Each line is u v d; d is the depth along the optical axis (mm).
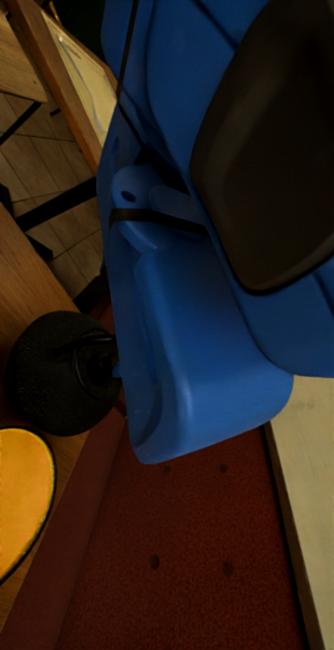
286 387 81
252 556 525
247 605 471
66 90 561
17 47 884
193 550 562
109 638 490
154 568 555
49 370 225
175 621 482
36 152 1503
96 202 2072
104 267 189
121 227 90
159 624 485
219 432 69
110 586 554
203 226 105
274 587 480
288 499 576
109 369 284
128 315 113
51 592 522
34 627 476
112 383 286
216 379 64
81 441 342
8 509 112
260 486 627
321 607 481
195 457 739
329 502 602
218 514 604
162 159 115
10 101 1400
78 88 622
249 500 609
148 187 103
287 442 752
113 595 540
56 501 284
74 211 1729
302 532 578
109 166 145
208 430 65
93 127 649
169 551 574
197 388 60
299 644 419
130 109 116
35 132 1542
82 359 249
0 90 753
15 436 123
